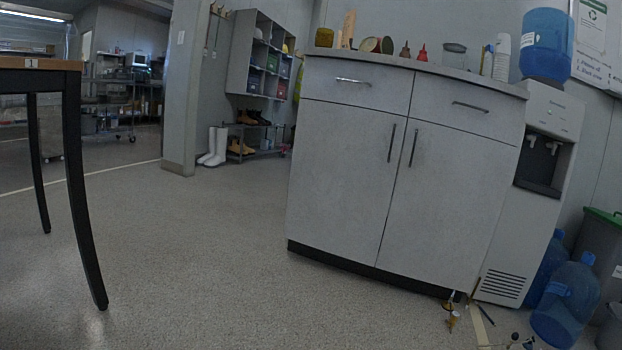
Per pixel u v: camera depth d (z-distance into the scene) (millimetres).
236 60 2469
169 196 1580
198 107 2294
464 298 1040
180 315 712
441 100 811
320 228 1085
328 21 1343
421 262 960
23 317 424
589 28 787
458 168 840
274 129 3915
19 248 648
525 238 871
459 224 877
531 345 710
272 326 772
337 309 905
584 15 781
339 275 1121
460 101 788
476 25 1067
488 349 732
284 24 3348
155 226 1184
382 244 1003
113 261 837
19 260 596
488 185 810
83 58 4488
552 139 836
